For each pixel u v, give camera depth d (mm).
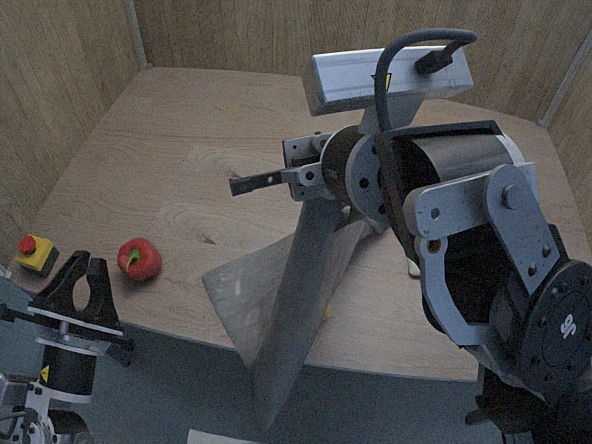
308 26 981
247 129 969
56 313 290
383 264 734
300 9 942
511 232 125
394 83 171
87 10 804
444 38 130
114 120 1000
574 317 140
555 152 965
